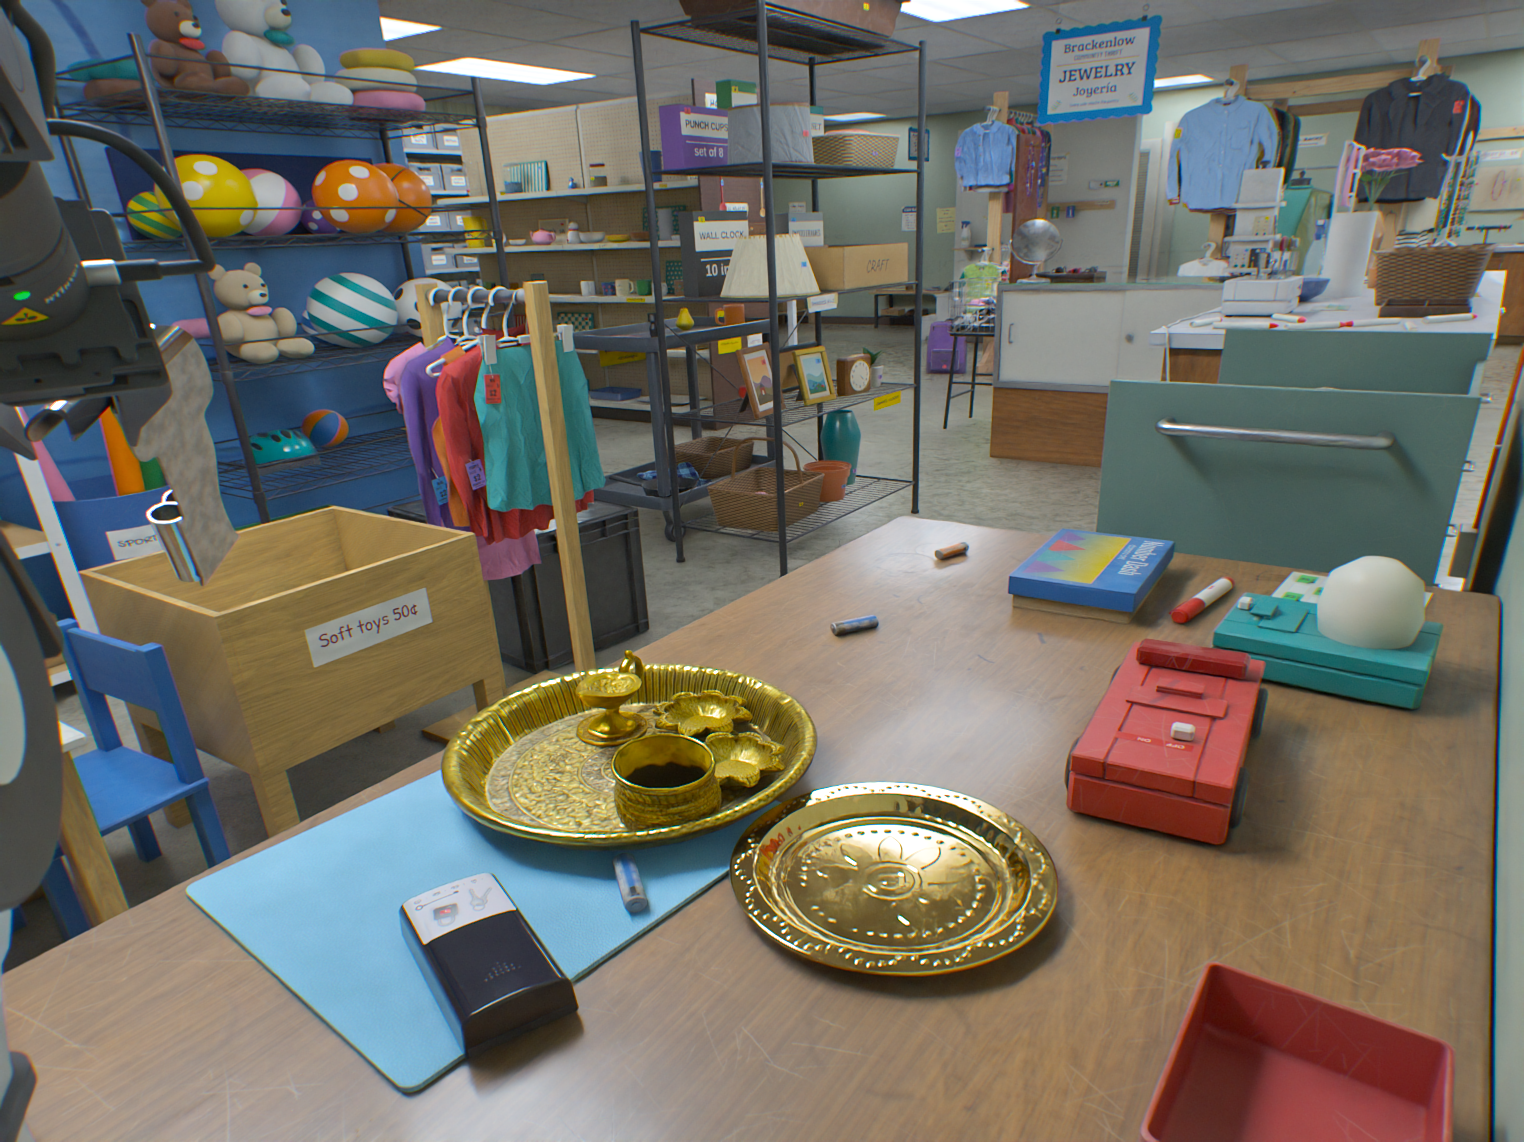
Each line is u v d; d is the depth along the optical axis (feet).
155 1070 1.683
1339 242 9.780
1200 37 21.014
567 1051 1.683
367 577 5.599
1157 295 13.353
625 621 9.040
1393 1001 1.720
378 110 9.145
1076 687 2.918
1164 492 4.386
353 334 9.549
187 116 9.294
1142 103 13.513
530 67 21.439
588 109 18.596
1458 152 18.556
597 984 1.831
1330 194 18.544
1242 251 12.801
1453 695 2.779
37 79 1.112
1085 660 3.094
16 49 0.948
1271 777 2.411
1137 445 4.378
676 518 10.968
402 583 5.800
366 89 9.534
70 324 1.326
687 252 10.097
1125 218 26.876
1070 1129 1.501
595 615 8.750
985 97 29.428
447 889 1.954
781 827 2.224
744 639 3.361
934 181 34.172
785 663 3.162
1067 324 14.204
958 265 29.950
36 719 0.498
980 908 1.989
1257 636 2.862
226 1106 1.606
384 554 6.743
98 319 1.341
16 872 0.431
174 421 1.771
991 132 21.835
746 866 2.077
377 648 5.749
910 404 20.456
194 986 1.870
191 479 1.864
